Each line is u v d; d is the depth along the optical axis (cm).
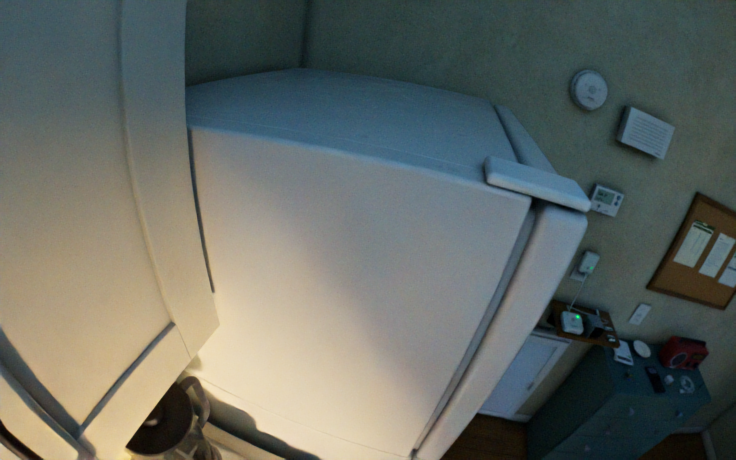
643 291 111.1
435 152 33.0
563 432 125.7
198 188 35.8
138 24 17.3
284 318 42.9
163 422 36.4
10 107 10.1
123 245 23.4
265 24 76.7
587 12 73.1
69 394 17.4
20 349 12.9
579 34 77.4
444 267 32.4
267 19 76.5
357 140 32.7
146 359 27.1
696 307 106.1
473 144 38.7
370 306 37.5
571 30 77.6
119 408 23.0
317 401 52.6
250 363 52.3
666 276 103.9
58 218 16.1
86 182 18.2
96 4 13.4
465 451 153.3
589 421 111.1
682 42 65.3
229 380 59.0
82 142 16.9
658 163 87.4
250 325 46.2
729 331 104.9
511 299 32.4
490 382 39.3
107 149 19.4
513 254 31.1
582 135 92.4
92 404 20.1
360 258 34.5
